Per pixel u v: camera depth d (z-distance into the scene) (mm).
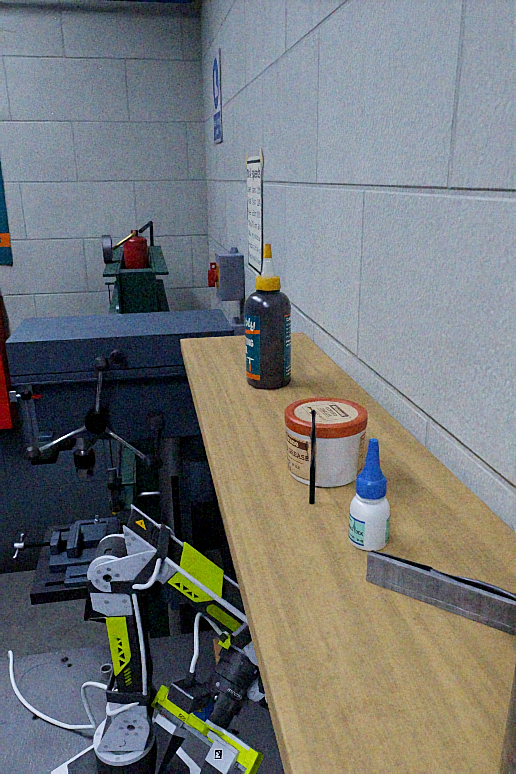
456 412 579
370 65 728
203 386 823
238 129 1692
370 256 772
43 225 2525
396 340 709
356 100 782
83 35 2337
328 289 960
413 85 620
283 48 1134
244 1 1477
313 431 505
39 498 2901
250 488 553
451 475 574
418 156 620
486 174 501
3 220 2487
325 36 887
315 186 991
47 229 2533
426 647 365
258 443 646
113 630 849
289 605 402
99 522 1589
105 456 2896
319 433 531
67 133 2434
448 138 558
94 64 2375
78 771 971
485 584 400
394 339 714
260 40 1328
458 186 547
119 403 1307
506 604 371
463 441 570
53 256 2570
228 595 866
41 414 1284
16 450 2806
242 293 1776
